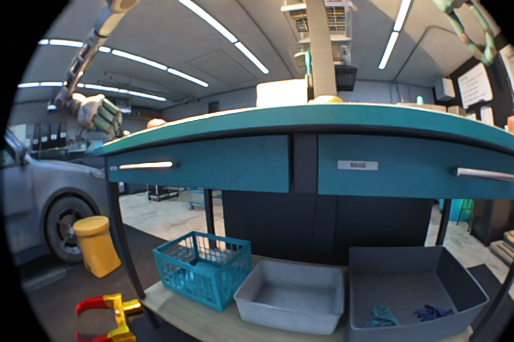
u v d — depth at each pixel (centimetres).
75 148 252.6
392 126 19.9
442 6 13.7
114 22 23.6
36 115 112.8
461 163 19.5
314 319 48.6
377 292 67.4
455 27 16.6
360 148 25.3
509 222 73.9
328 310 61.9
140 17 107.6
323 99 48.0
